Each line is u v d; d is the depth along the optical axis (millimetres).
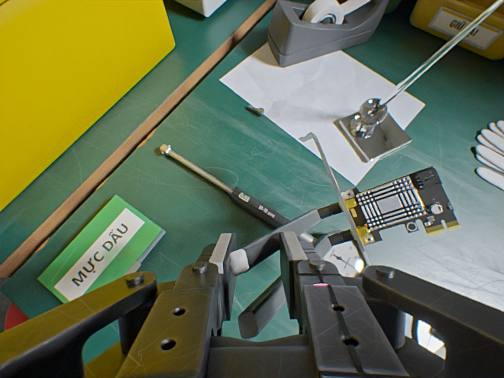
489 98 362
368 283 72
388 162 325
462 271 278
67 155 323
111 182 311
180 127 340
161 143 331
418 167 322
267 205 303
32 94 257
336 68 378
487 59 389
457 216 300
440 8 367
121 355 73
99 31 280
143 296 72
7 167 275
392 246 287
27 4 218
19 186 297
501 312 55
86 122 327
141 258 272
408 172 320
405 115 350
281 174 317
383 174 318
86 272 260
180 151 327
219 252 98
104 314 62
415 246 287
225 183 312
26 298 264
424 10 382
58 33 248
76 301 66
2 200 289
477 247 287
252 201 287
